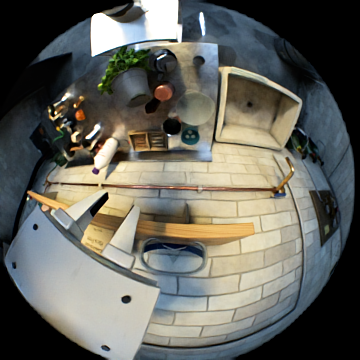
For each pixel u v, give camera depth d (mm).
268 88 365
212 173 519
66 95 294
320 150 368
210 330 128
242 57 443
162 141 567
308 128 481
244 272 256
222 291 233
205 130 492
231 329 104
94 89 317
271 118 545
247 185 456
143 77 225
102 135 556
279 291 141
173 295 250
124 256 67
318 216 224
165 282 282
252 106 534
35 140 648
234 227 170
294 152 558
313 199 295
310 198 319
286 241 264
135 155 642
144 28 119
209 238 173
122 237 82
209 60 217
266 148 597
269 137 606
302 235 233
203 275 283
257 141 576
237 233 162
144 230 187
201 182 497
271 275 208
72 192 560
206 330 132
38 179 803
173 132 441
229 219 384
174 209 438
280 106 407
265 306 125
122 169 607
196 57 215
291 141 490
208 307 203
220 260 303
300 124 605
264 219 351
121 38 151
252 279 229
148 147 615
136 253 350
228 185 470
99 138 544
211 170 530
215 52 180
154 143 589
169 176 537
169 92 290
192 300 231
